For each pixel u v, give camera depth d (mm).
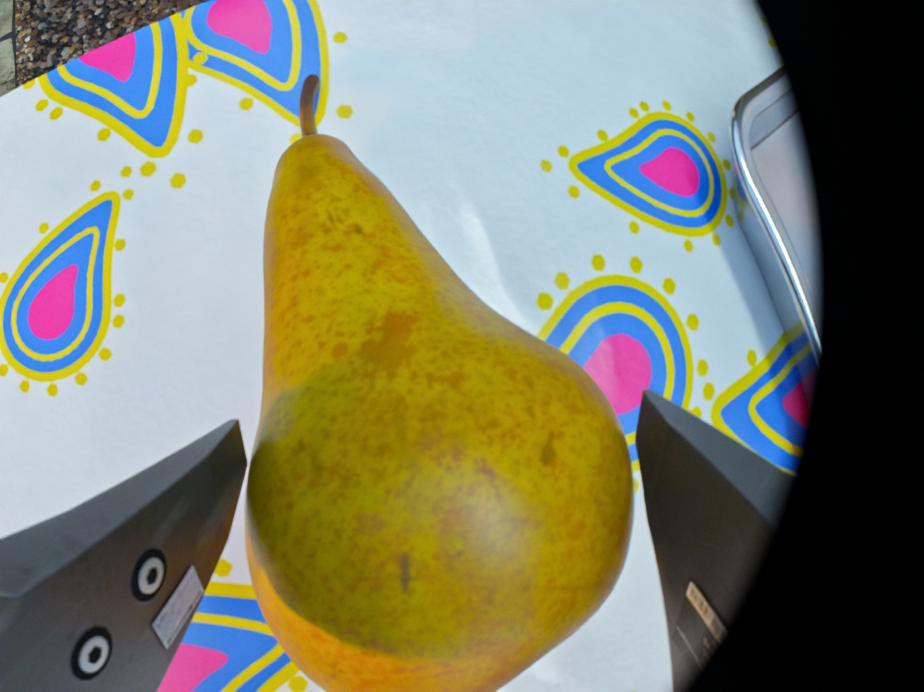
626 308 123
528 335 91
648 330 119
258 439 105
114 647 72
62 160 201
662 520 59
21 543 72
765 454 91
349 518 78
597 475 66
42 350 183
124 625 74
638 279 123
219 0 198
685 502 53
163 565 81
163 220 181
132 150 192
